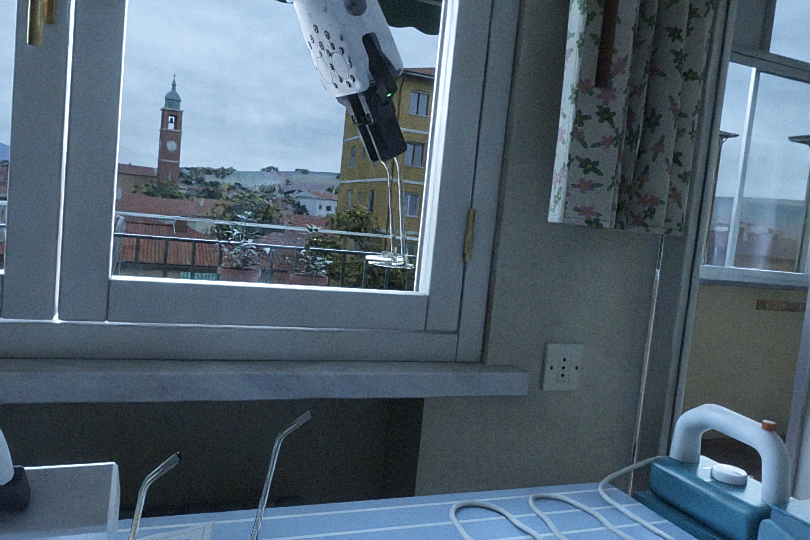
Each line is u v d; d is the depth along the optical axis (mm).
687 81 933
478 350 1012
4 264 760
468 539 623
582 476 1103
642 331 1131
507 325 1013
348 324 928
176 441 980
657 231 916
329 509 667
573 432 1085
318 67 647
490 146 979
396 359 961
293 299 894
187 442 986
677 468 755
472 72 954
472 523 668
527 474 1059
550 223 1021
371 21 579
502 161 998
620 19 865
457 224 973
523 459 1053
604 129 881
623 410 1136
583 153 888
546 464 1071
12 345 771
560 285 1041
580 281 1055
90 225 788
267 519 633
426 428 980
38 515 209
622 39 867
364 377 878
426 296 969
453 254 977
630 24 863
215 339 859
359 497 1105
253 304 874
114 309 810
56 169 768
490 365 1004
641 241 1093
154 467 972
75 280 789
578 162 888
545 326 1039
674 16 904
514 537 646
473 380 943
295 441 1051
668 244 1111
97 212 789
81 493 217
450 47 951
